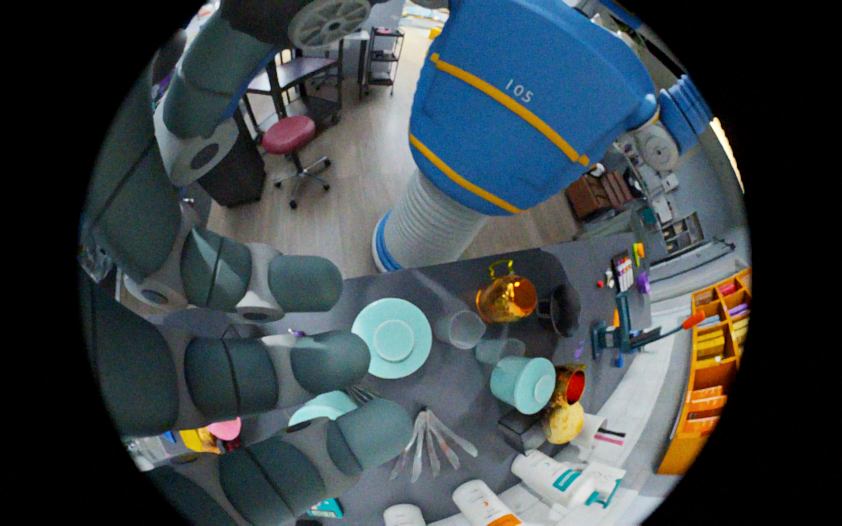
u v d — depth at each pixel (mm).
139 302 593
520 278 301
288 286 61
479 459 291
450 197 519
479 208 511
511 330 378
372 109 1680
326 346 65
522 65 184
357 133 1544
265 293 56
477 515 163
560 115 224
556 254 467
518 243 1616
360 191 1396
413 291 353
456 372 333
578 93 165
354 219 1332
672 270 968
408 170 1542
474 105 304
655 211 1715
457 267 384
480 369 343
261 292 55
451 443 293
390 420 52
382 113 1688
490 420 320
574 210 2047
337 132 1503
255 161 1027
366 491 228
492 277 372
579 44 82
